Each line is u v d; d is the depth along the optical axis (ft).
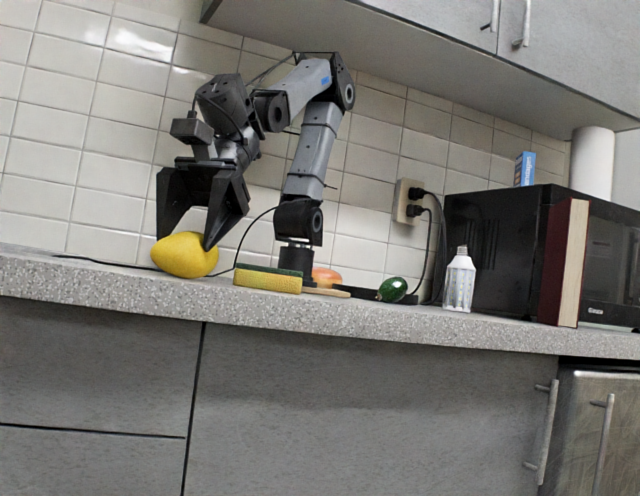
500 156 5.289
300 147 3.499
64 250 3.725
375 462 2.551
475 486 2.796
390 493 2.584
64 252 3.640
